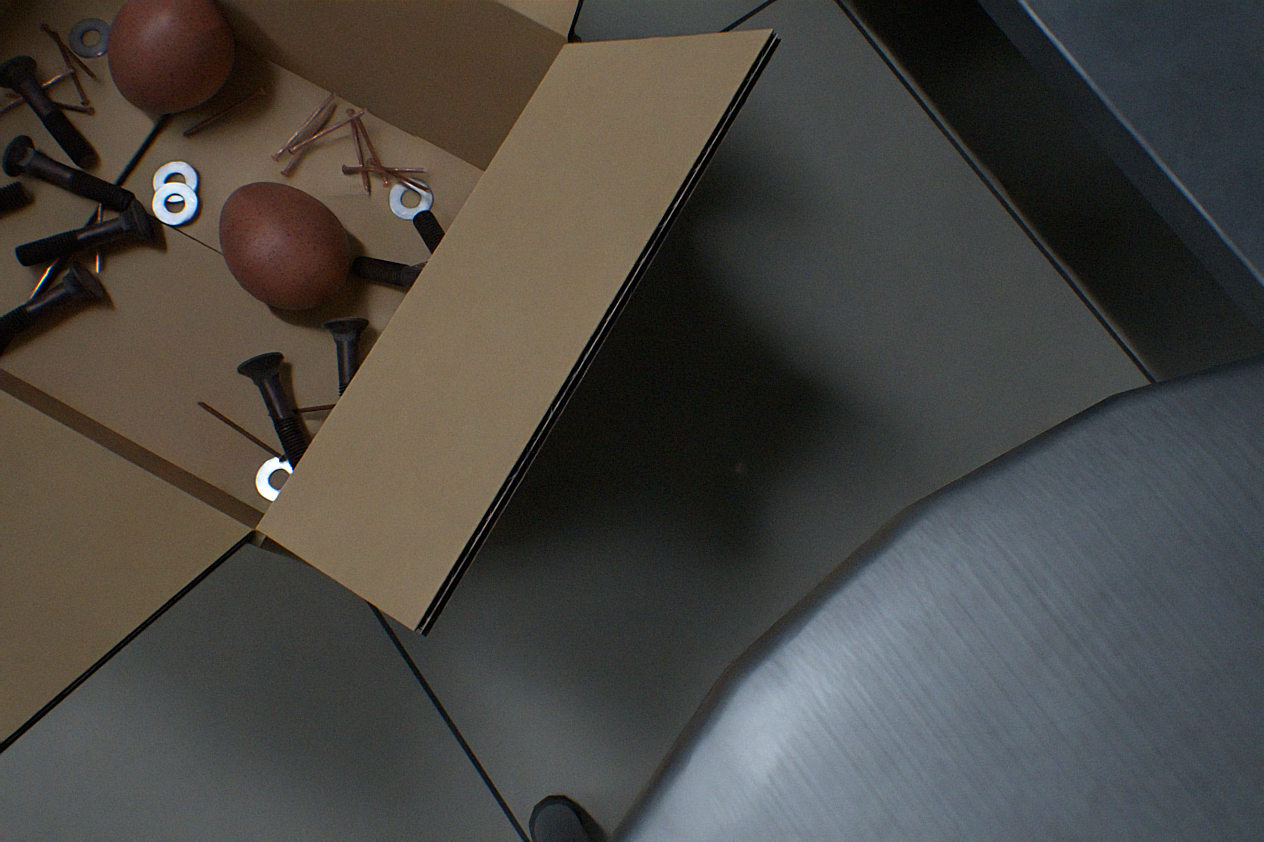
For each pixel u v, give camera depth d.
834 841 0.150
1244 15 0.505
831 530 0.660
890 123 0.710
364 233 0.683
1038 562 0.157
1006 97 0.714
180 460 0.660
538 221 0.434
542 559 0.655
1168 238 0.696
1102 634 0.155
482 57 0.546
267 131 0.701
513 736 0.636
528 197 0.447
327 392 0.663
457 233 0.467
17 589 0.391
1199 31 0.504
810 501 0.663
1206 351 0.682
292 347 0.669
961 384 0.677
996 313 0.686
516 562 0.655
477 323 0.425
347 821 0.627
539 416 0.374
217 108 0.704
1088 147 0.708
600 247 0.400
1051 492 0.161
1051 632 0.155
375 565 0.388
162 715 0.637
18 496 0.419
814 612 0.159
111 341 0.674
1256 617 0.156
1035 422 0.673
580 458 0.667
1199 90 0.498
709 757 0.154
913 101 0.713
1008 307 0.687
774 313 0.686
